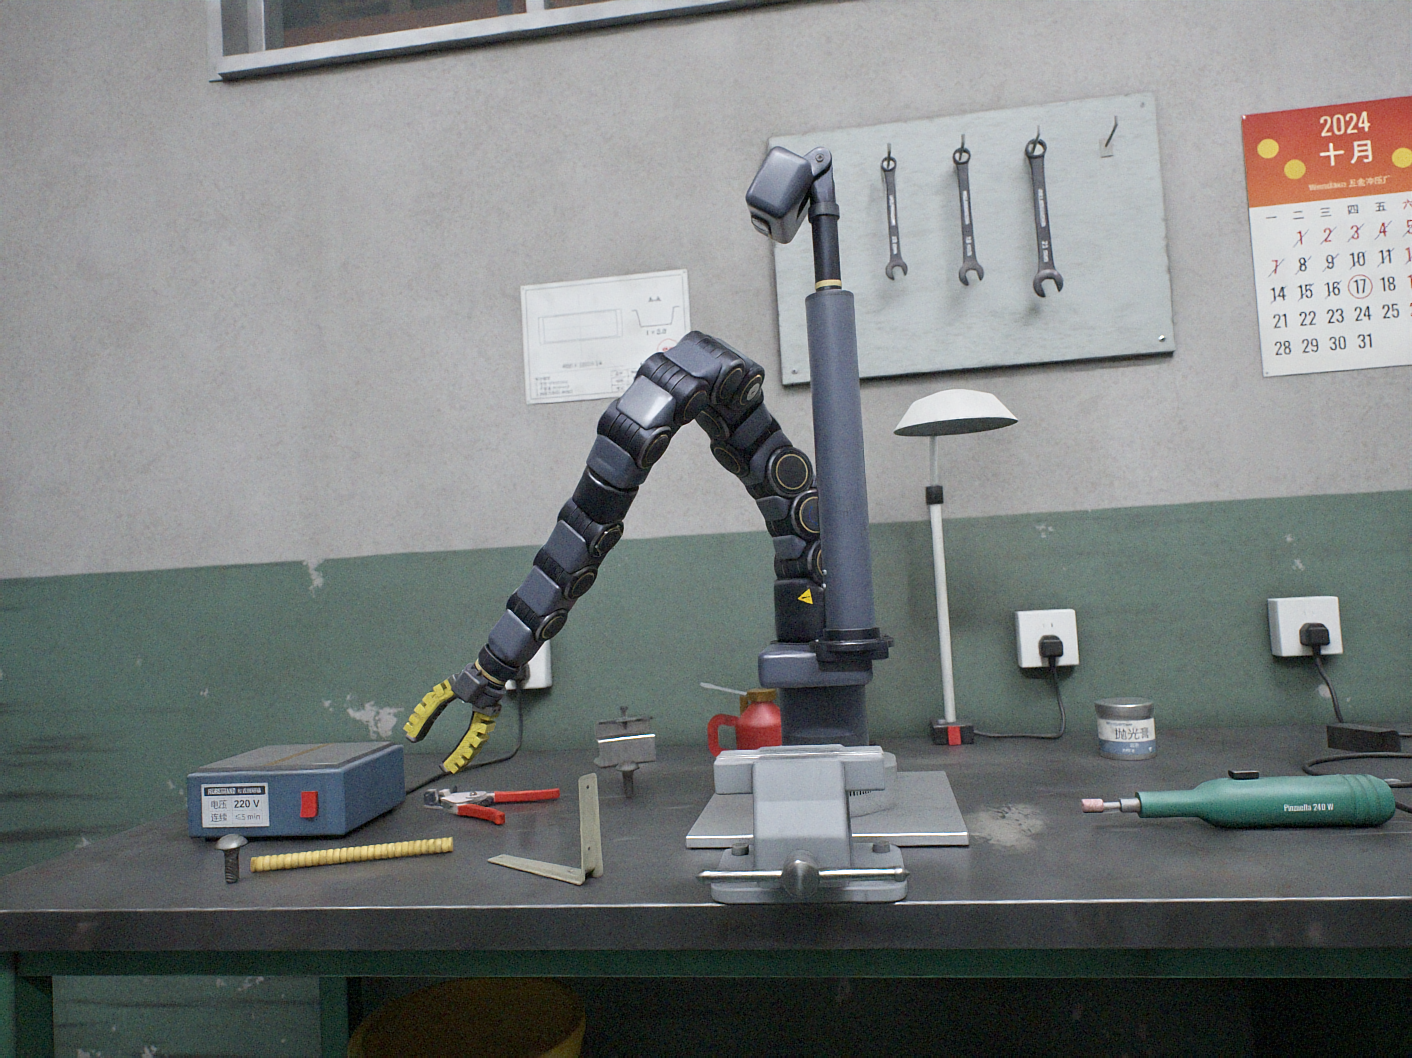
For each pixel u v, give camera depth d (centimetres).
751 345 161.2
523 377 166.7
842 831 76.0
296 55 172.8
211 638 173.1
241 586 172.7
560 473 165.0
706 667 160.1
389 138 172.1
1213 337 150.8
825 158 101.4
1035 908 78.5
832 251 101.4
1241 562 148.8
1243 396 149.8
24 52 183.6
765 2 162.8
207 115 177.5
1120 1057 148.4
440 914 85.7
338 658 169.5
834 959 84.6
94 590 176.8
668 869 92.5
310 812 109.8
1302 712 146.7
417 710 99.5
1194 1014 147.2
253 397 173.8
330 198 173.3
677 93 164.8
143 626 175.1
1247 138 151.1
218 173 176.7
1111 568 151.5
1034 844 93.6
